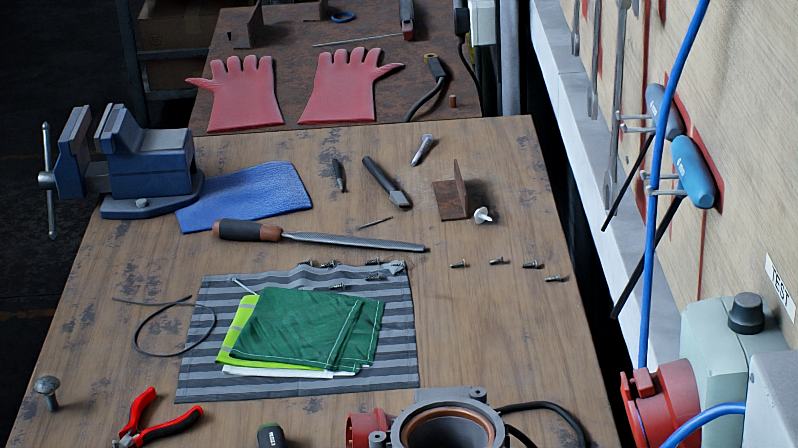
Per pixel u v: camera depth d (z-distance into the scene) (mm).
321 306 1674
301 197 1951
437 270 1760
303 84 2449
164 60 4221
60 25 5237
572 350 1578
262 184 1993
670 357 1215
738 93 946
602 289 1905
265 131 2277
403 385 1537
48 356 1638
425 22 2693
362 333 1628
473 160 2040
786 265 853
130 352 1635
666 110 1018
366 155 2080
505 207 1901
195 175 2022
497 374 1545
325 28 2700
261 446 1418
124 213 1936
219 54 2611
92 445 1475
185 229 1895
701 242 1100
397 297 1705
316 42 2634
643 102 1323
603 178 1534
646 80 1299
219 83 2458
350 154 2087
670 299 1300
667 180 1229
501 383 1529
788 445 678
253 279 1768
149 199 1961
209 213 1929
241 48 2623
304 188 1987
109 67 4801
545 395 1504
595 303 1918
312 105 2344
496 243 1813
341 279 1747
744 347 862
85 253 1862
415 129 2153
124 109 1978
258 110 2344
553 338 1603
